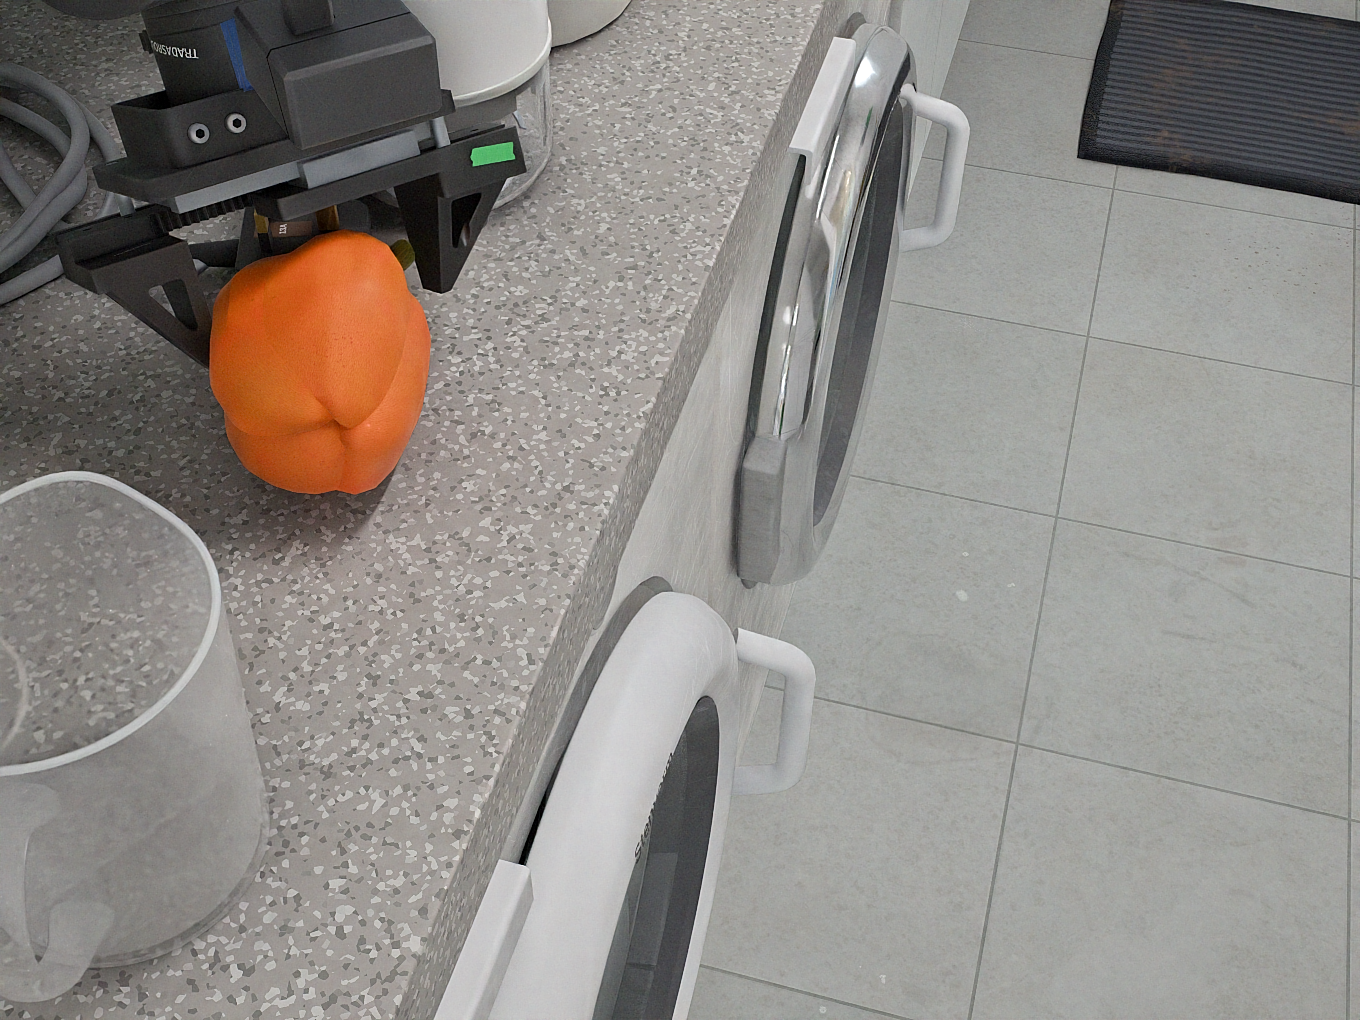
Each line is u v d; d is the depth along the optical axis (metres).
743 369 1.095
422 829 0.481
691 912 1.104
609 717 0.796
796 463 1.170
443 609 0.537
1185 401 1.918
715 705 0.992
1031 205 2.170
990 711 1.617
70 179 0.669
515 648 0.526
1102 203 2.174
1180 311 2.026
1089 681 1.643
